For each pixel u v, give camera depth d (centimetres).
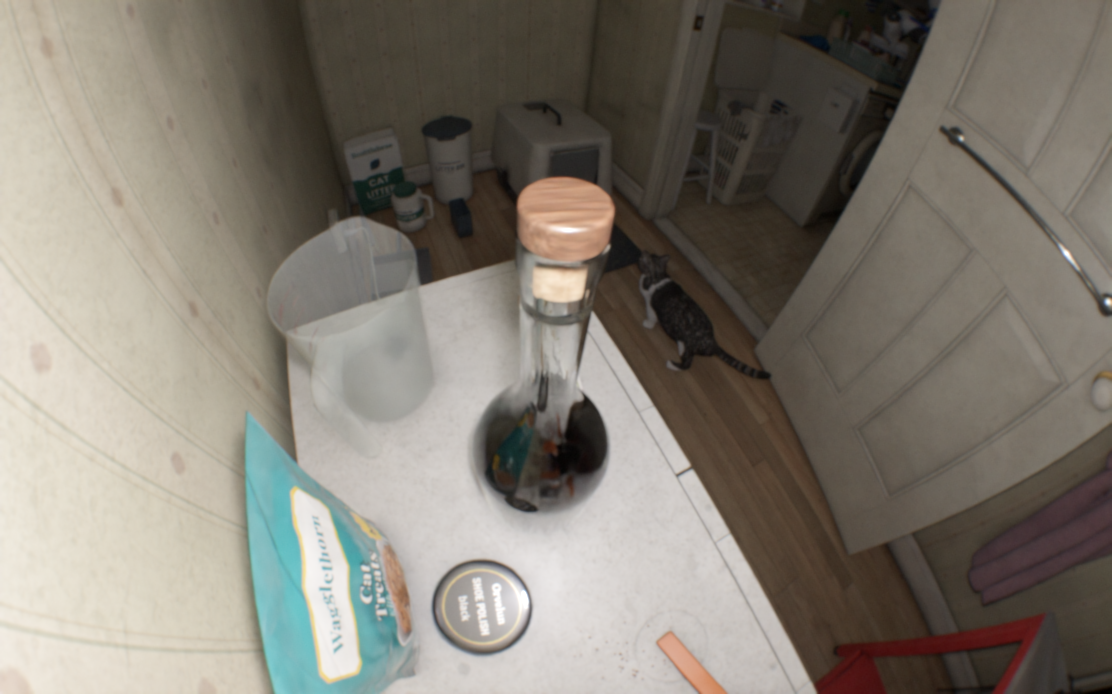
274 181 54.8
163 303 20.0
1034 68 24.3
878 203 75.4
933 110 51.5
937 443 67.4
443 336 42.8
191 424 20.3
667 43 124.2
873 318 85.3
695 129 159.5
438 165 165.8
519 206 11.6
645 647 26.4
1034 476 48.6
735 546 31.3
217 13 29.9
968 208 51.3
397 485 33.4
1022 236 40.0
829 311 101.5
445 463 34.9
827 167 162.6
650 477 34.8
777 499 109.5
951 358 62.9
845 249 90.1
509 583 27.3
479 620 25.5
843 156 154.6
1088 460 33.4
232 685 12.9
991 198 45.0
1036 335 40.2
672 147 153.0
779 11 127.6
